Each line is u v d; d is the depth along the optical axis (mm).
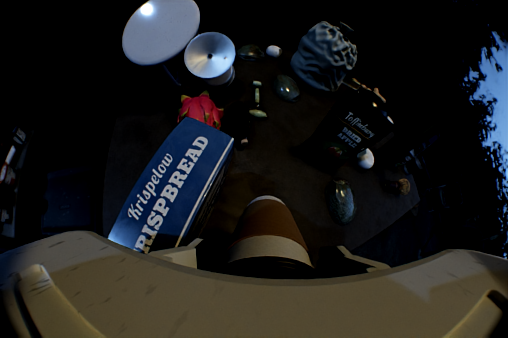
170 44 206
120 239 90
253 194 315
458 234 2199
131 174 261
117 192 241
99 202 494
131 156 273
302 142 400
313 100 491
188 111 252
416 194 516
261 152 355
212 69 241
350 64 406
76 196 450
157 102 334
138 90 333
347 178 401
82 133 1050
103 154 1073
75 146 985
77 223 415
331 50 359
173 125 323
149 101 329
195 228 134
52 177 411
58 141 910
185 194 118
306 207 335
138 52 198
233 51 231
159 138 303
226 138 146
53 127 834
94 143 1071
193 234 137
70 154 941
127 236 93
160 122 317
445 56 1879
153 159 120
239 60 478
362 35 2465
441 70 2325
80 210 440
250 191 315
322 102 503
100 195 510
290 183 346
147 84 347
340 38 334
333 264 73
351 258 68
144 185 111
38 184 680
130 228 96
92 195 484
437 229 2044
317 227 324
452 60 1709
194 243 86
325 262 77
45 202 356
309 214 330
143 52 201
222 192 300
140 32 182
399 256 1530
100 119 1148
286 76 445
